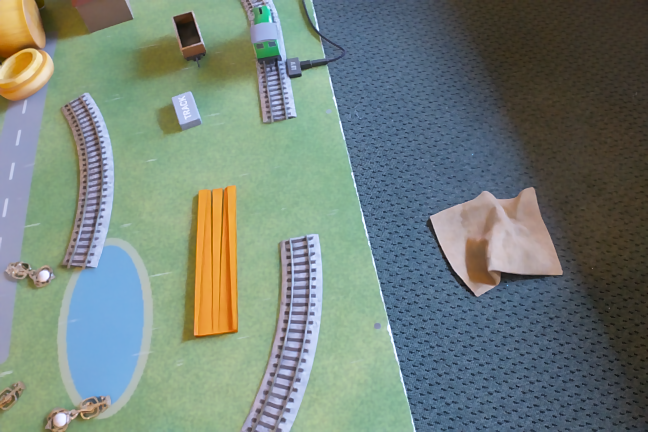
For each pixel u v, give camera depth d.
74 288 0.544
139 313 0.530
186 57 0.694
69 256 0.559
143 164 0.628
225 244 0.566
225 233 0.574
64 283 0.547
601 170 1.507
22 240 0.575
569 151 1.543
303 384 0.491
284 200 0.599
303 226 0.581
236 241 0.571
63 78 0.708
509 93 1.662
